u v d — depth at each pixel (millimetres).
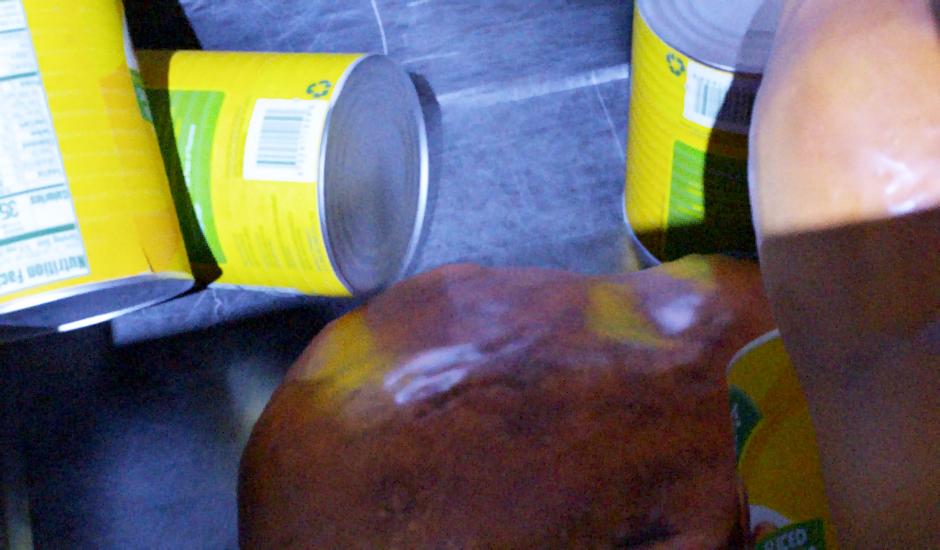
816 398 348
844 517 340
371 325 512
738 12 523
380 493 462
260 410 561
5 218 462
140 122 492
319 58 533
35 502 543
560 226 605
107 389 568
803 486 396
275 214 515
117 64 489
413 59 626
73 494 544
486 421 464
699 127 531
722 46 514
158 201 489
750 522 412
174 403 564
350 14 605
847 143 334
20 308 468
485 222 607
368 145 535
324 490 470
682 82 522
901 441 332
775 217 347
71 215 466
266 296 590
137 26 587
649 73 535
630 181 586
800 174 340
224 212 522
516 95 644
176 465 549
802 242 341
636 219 591
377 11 607
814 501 392
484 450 461
